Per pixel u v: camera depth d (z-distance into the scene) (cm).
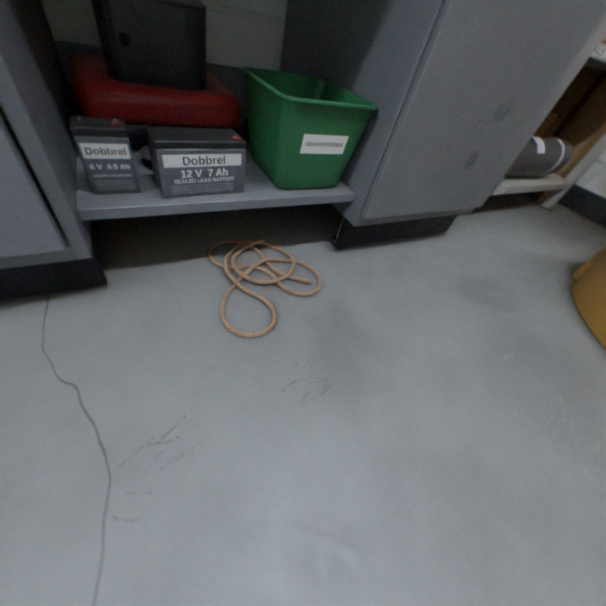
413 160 58.1
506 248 96.8
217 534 32.6
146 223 70.5
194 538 32.0
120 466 35.4
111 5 45.5
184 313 53.5
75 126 38.9
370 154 58.4
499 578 34.4
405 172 59.6
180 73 55.9
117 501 33.0
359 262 75.4
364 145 59.3
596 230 124.9
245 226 77.5
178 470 36.2
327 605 30.2
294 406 44.8
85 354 44.5
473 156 65.5
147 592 28.6
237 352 49.7
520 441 47.6
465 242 94.4
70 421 37.8
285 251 71.0
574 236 115.4
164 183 46.8
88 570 28.9
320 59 65.7
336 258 74.7
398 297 68.1
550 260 96.4
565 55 55.4
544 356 63.0
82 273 50.0
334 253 76.2
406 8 45.1
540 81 57.6
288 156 52.9
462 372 55.6
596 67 103.8
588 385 59.3
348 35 56.7
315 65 67.7
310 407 45.1
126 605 27.8
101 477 34.3
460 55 45.8
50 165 34.8
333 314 60.3
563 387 57.7
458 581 33.5
